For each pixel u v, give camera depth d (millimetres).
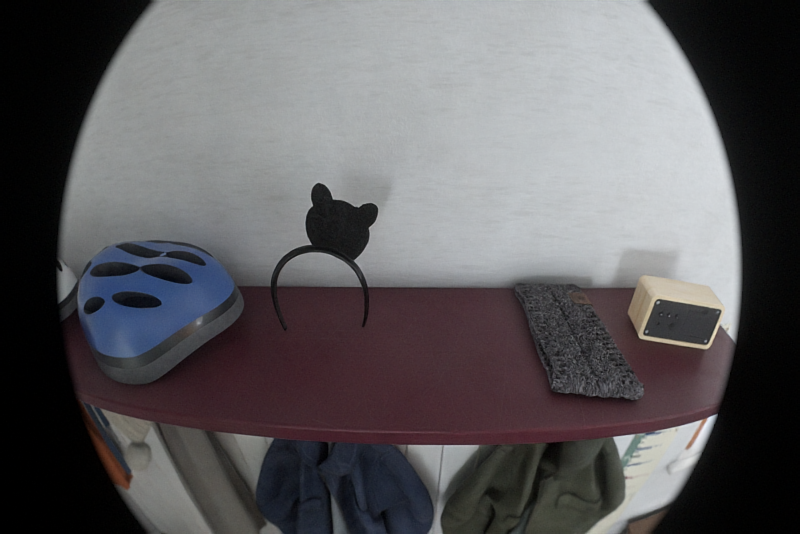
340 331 449
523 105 420
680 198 463
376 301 513
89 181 479
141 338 338
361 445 644
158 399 337
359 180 474
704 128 409
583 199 474
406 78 412
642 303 415
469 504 680
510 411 330
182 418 325
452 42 390
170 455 596
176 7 367
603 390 328
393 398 349
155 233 522
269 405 340
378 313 485
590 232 497
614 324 449
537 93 412
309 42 394
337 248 403
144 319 338
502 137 440
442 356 404
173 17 373
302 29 387
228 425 323
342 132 445
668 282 410
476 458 751
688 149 427
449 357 403
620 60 384
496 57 396
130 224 515
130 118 434
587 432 311
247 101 427
